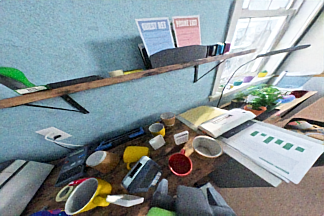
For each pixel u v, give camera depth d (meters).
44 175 0.386
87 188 0.283
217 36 0.444
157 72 0.240
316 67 0.760
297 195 0.578
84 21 0.251
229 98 0.937
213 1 0.346
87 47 0.285
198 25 0.283
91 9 0.243
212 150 0.344
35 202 0.315
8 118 0.315
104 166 0.344
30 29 0.225
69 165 0.400
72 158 0.431
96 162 0.320
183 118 0.645
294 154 0.310
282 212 0.531
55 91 0.178
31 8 0.209
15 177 0.315
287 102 0.709
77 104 0.372
